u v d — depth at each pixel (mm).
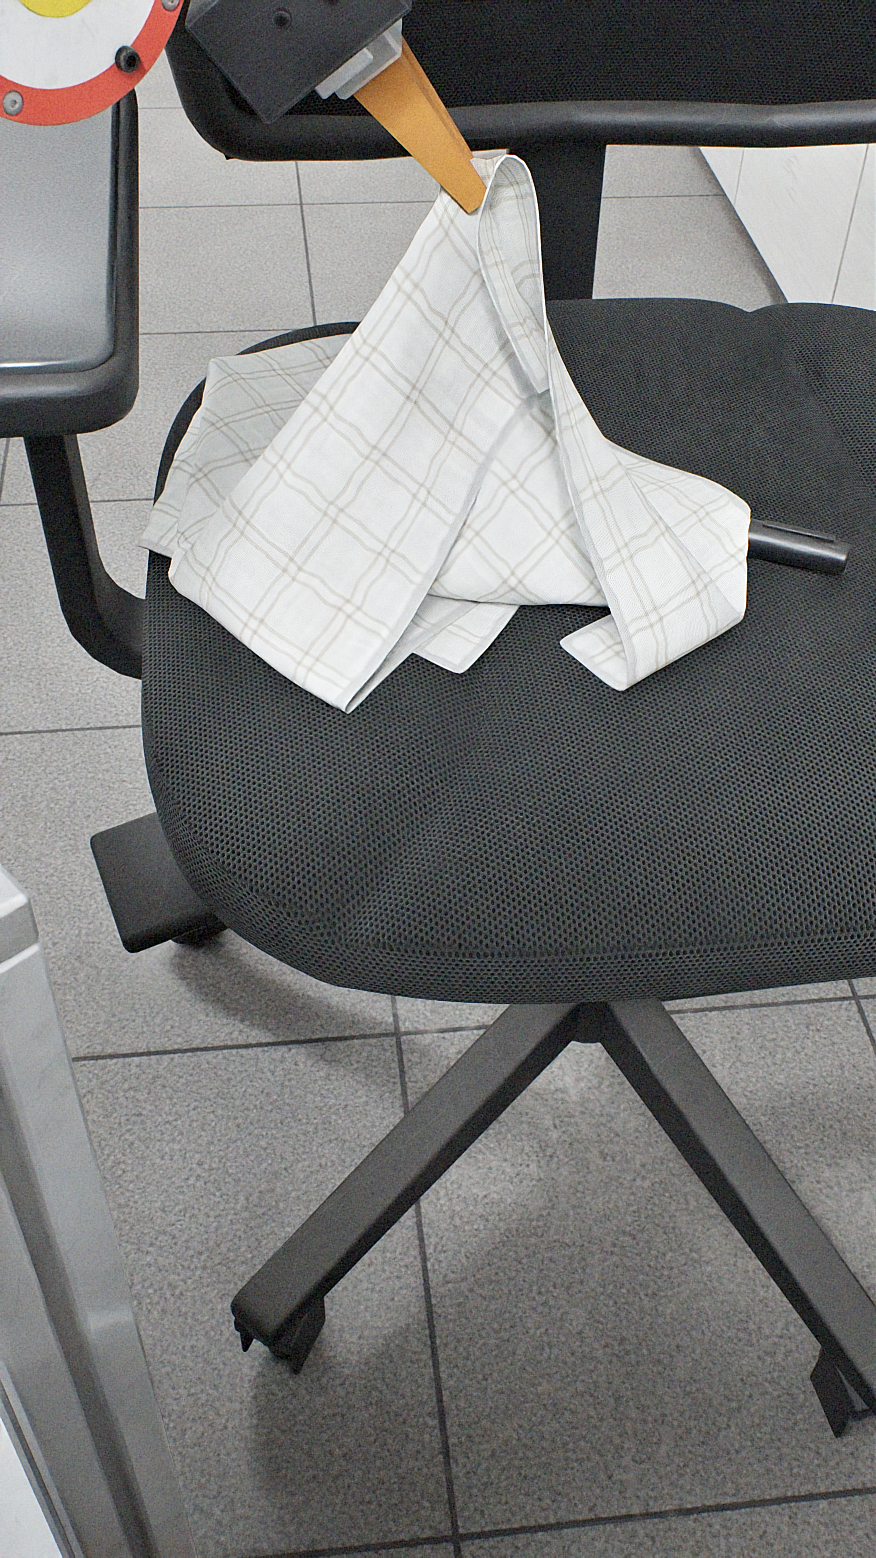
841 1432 855
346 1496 848
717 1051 1070
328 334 835
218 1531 833
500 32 806
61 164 529
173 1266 943
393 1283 939
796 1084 1053
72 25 359
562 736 604
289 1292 841
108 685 1328
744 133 860
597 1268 950
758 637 642
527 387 614
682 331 834
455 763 604
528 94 844
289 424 595
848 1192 994
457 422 614
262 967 1112
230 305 1823
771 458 748
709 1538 838
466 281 585
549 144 865
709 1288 943
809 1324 850
